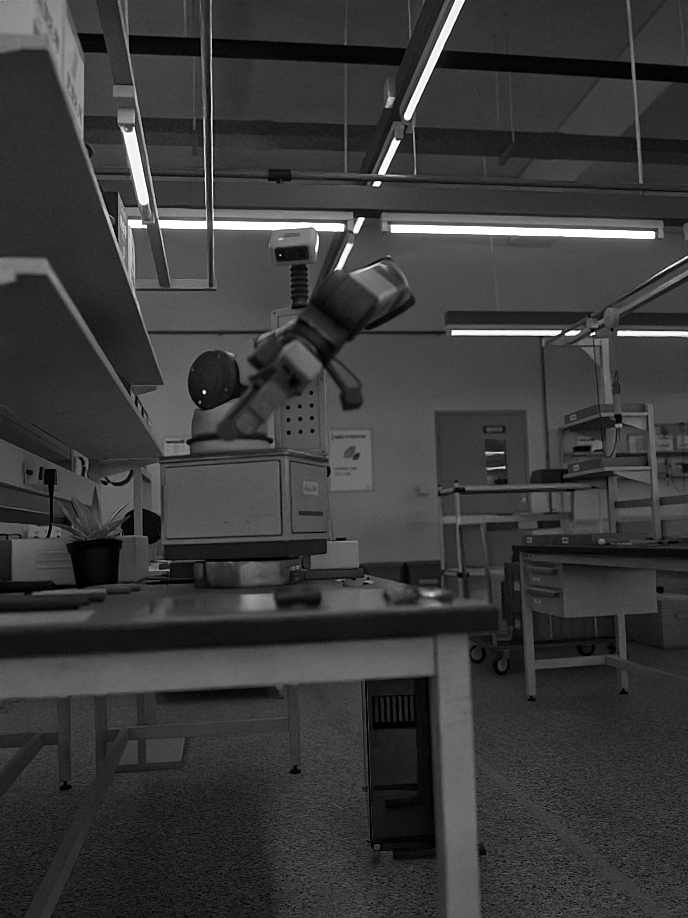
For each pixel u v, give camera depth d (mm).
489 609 977
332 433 8484
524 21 5982
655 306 9153
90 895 2124
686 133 7798
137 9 5686
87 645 907
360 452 8507
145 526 3458
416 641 996
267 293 8528
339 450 8477
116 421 2223
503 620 6429
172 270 8408
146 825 2651
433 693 1011
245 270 8517
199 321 8398
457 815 978
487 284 8887
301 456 1533
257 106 7070
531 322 6624
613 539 3552
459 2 2772
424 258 8812
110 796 2967
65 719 3085
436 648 995
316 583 1564
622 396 8992
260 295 8515
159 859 2360
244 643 933
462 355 8770
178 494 1537
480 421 8730
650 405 4102
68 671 935
